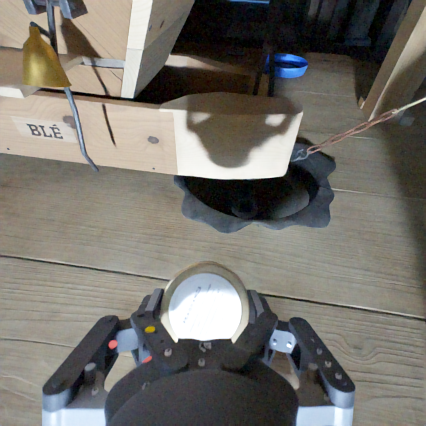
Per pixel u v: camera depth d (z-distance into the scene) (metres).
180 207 0.494
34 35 0.251
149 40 0.336
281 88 0.905
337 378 0.120
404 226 0.482
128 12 0.285
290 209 0.694
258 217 0.854
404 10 3.278
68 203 0.490
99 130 0.439
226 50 1.183
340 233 0.465
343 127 0.732
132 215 0.475
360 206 0.514
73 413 0.111
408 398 0.301
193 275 0.193
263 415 0.079
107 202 0.496
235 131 0.414
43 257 0.408
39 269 0.394
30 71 0.254
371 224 0.482
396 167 0.609
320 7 3.116
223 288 0.192
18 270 0.392
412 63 0.646
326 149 0.650
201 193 0.706
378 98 0.715
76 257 0.411
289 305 0.369
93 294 0.370
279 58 1.079
